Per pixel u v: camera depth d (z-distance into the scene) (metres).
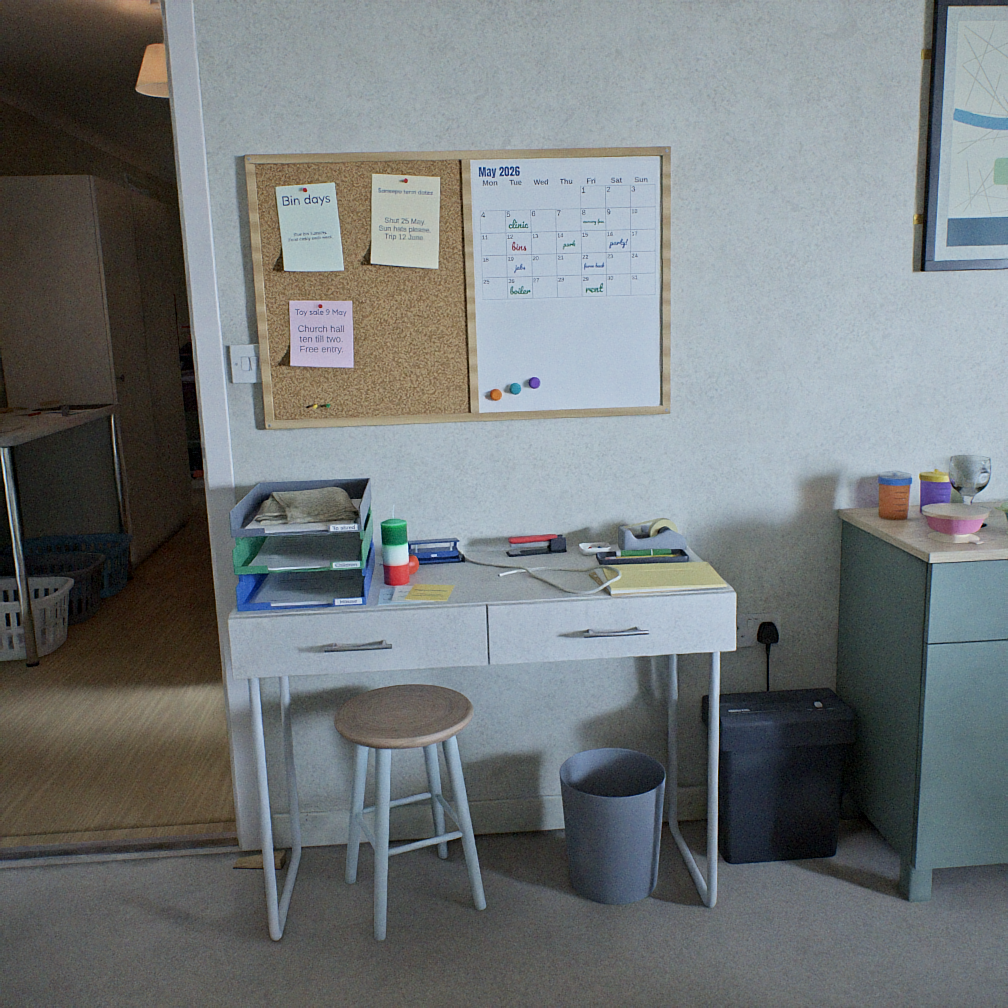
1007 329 2.324
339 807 2.423
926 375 2.330
